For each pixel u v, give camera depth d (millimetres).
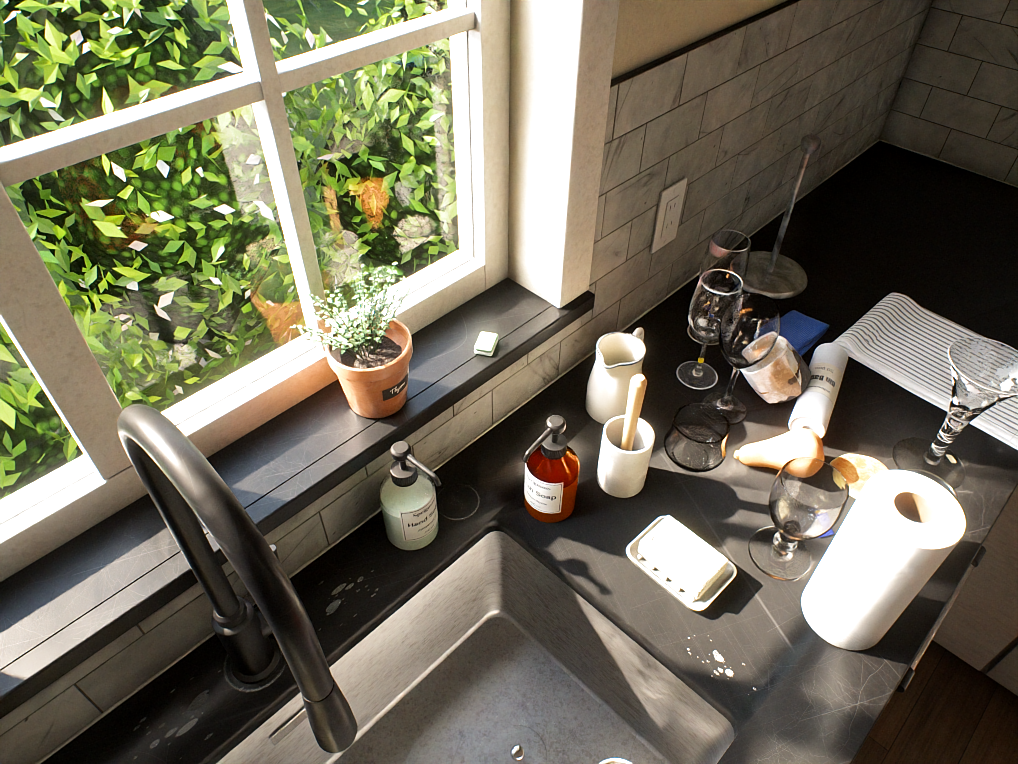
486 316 1069
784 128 1369
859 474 1055
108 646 766
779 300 1362
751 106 1222
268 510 819
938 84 1681
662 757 1021
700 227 1319
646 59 948
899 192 1651
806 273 1424
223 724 807
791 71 1267
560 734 1045
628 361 1128
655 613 907
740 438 1115
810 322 1295
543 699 1080
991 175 1698
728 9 1032
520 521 1003
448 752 1029
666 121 1048
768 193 1477
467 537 984
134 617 740
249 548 449
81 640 708
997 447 1107
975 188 1667
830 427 1133
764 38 1135
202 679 842
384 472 977
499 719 1060
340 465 867
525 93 914
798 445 1026
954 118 1693
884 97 1704
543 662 1119
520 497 1032
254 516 813
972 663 1697
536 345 1057
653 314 1329
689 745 950
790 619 903
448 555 966
